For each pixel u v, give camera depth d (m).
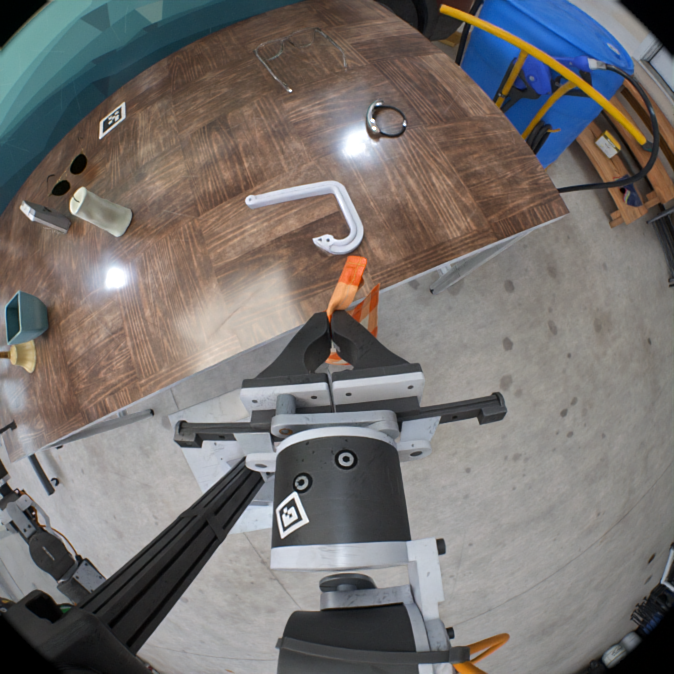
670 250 1.016
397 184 0.369
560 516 1.030
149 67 0.439
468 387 1.121
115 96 0.443
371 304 0.261
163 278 0.390
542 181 0.352
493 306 1.128
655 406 0.994
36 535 0.182
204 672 1.115
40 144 0.410
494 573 1.042
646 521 0.920
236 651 1.117
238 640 1.123
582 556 0.980
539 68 0.386
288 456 0.108
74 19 0.163
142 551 0.260
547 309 1.104
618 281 1.066
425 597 0.067
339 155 0.378
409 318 1.155
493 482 1.085
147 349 0.387
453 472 1.105
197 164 0.398
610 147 0.861
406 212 0.366
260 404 0.137
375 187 0.371
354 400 0.137
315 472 0.097
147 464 1.219
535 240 1.123
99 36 0.256
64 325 0.408
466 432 1.111
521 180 0.355
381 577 1.097
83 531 1.249
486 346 1.123
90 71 0.333
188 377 0.391
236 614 1.137
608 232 1.082
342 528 0.080
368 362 0.152
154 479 1.212
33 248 0.435
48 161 0.457
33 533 0.180
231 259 0.382
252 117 0.395
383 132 0.370
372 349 0.160
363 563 0.071
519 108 0.593
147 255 0.396
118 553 1.217
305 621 0.065
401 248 0.365
